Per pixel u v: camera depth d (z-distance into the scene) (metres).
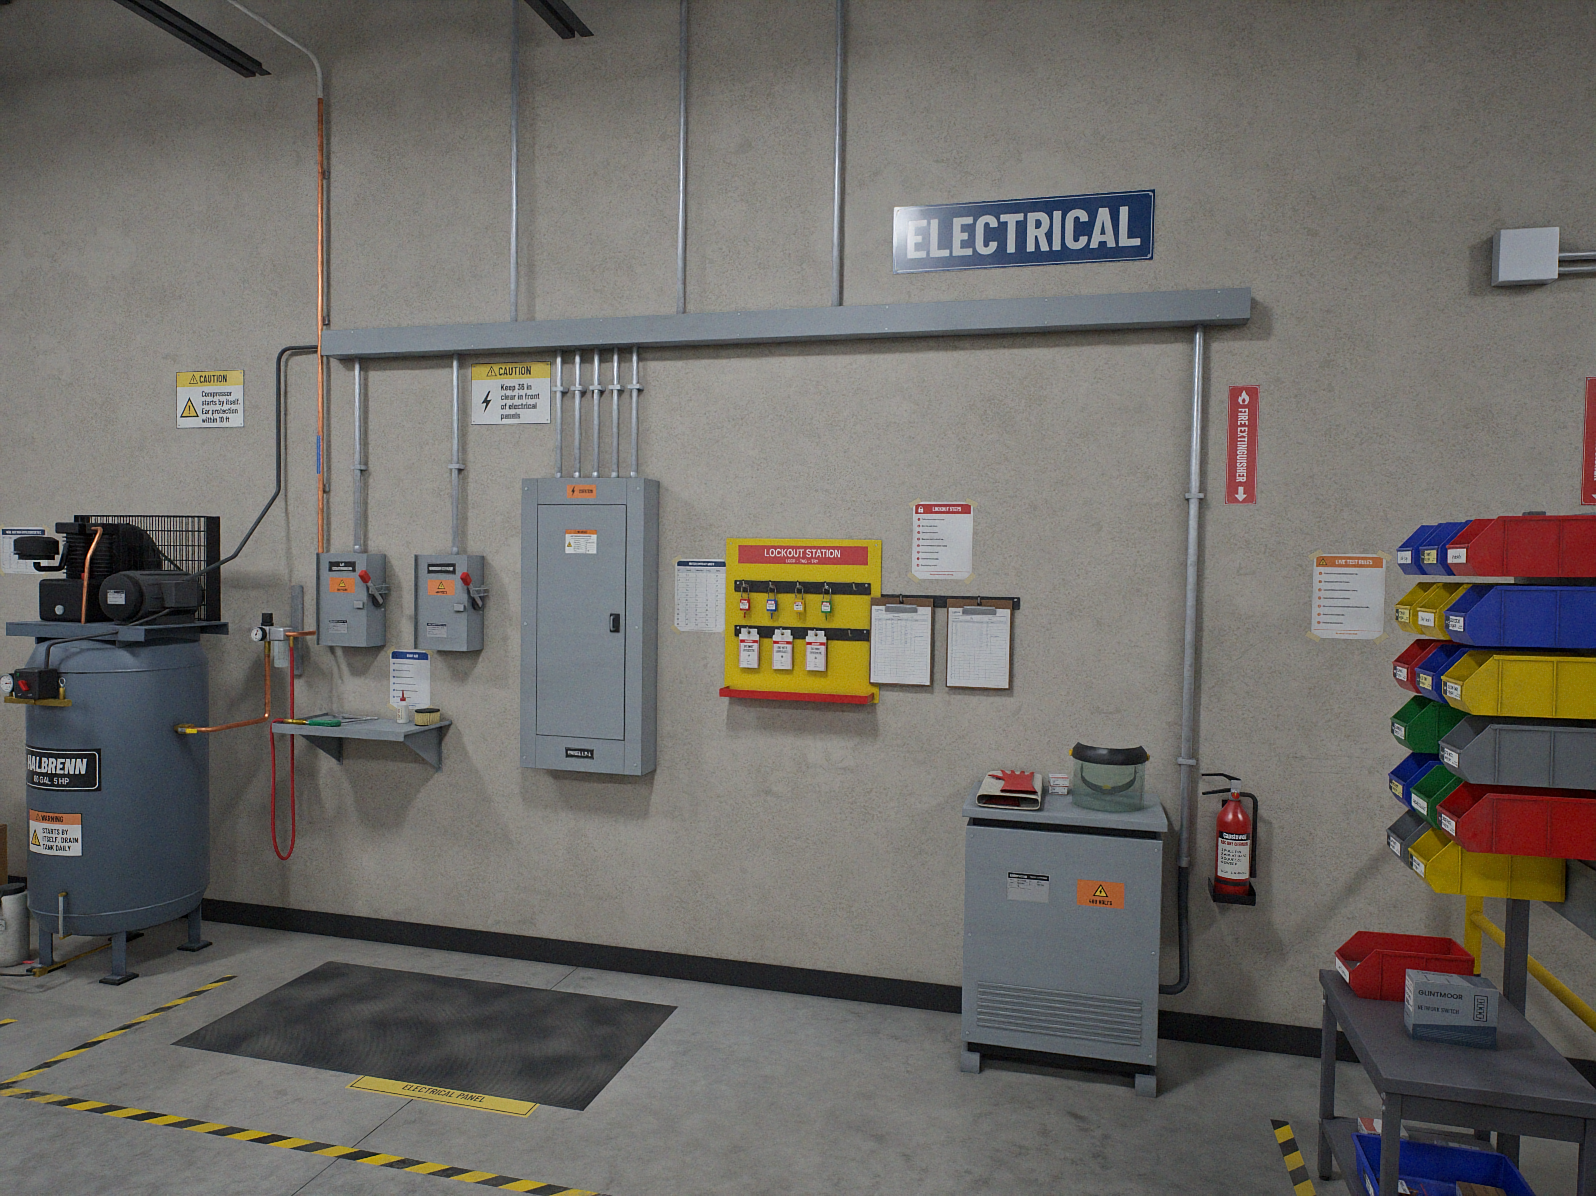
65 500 4.776
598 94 4.058
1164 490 3.580
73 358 4.739
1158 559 3.592
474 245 4.213
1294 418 3.471
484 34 4.172
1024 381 3.686
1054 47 3.626
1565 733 2.167
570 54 4.082
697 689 4.031
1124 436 3.608
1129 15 3.561
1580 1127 2.151
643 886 4.114
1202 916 3.592
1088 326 3.560
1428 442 3.373
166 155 4.576
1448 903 3.400
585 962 4.183
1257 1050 3.557
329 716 4.421
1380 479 3.412
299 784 4.504
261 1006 3.763
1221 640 3.549
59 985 3.931
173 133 4.564
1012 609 3.721
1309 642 3.480
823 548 3.880
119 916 3.942
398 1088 3.211
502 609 4.232
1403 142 3.364
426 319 4.278
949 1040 3.596
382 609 4.346
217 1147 2.878
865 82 3.795
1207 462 3.543
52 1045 3.455
